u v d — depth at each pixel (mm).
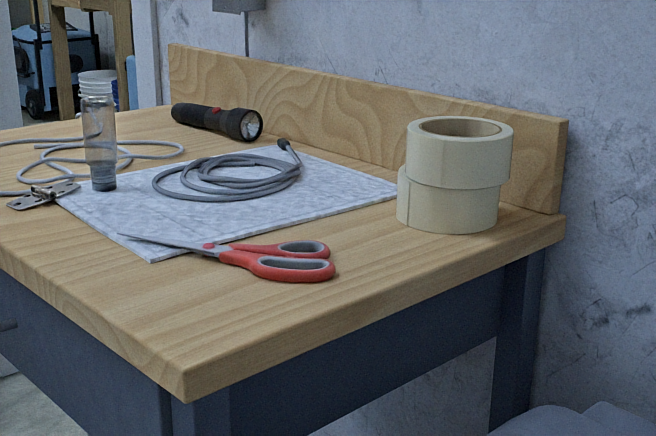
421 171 780
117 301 645
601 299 848
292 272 677
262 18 1152
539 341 920
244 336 592
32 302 745
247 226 792
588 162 824
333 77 1038
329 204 858
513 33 855
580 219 845
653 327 812
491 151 760
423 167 777
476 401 1013
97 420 693
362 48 1021
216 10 1142
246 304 642
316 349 693
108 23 5660
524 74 856
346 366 727
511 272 862
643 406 840
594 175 822
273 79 1127
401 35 969
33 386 2353
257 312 629
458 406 1038
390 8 972
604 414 749
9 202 861
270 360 601
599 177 818
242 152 1048
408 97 951
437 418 1072
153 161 1024
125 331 600
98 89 5064
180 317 619
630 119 780
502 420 918
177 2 1295
